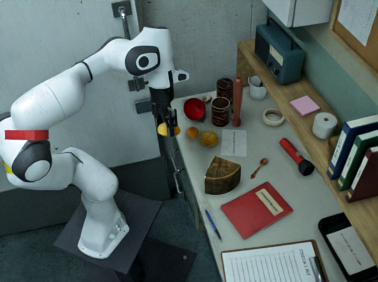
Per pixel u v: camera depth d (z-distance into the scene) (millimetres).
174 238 2045
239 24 1583
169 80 1070
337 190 989
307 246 1135
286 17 1088
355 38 989
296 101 1248
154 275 1881
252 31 1625
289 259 1109
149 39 993
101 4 1280
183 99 1694
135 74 993
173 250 1978
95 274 1901
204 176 1245
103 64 1043
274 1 1143
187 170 1396
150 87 1107
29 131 844
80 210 1496
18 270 1946
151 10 1438
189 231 2071
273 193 1280
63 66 1418
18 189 1841
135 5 1314
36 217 2040
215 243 1172
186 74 1109
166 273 1886
